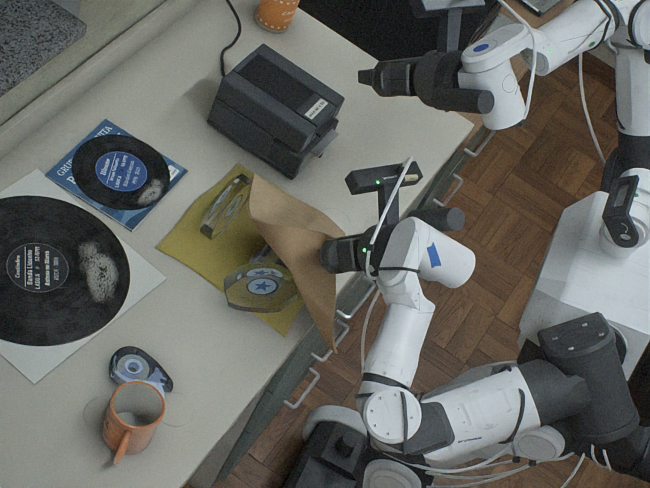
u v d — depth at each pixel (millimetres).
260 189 2011
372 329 3189
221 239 2057
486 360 3248
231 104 2140
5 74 1870
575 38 1699
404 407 1560
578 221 1777
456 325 3289
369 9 2572
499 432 1580
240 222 2093
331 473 2664
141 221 2022
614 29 1729
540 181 3751
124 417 1788
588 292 1667
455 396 1593
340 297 2337
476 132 2647
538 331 1659
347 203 2201
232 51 2350
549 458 1999
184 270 1994
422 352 3195
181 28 2344
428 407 1574
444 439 1558
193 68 2287
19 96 1991
